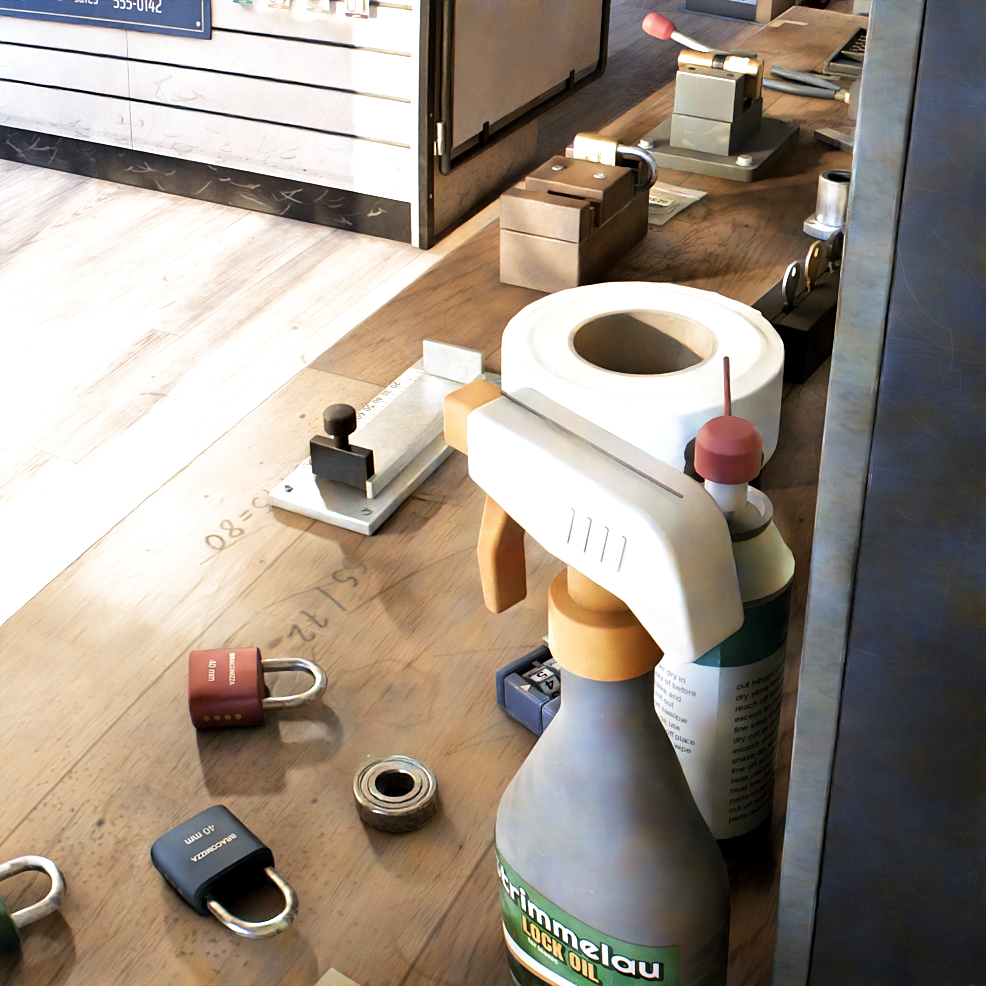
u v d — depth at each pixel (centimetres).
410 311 92.8
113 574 64.1
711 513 37.4
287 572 66.8
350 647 62.8
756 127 127.5
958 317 33.2
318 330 269.6
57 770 51.9
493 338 90.9
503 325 92.6
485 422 38.6
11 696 55.0
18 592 185.9
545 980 44.8
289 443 77.0
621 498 36.6
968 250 32.5
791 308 91.2
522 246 96.3
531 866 42.7
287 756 55.8
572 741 40.7
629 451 38.4
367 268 296.3
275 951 46.6
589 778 40.6
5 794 49.9
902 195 32.4
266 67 299.2
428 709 60.0
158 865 47.7
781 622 50.5
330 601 65.5
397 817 52.8
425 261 302.4
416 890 50.8
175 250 293.6
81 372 243.4
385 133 298.9
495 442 38.5
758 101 126.4
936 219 32.3
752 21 501.4
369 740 57.7
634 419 74.1
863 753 39.1
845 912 42.0
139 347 254.6
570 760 40.7
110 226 300.9
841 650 37.8
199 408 238.8
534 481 38.0
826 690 38.5
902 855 40.4
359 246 305.5
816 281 95.2
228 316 270.1
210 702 55.5
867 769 39.3
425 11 283.9
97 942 44.7
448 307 93.9
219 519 69.7
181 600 63.4
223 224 308.2
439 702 60.6
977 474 34.7
